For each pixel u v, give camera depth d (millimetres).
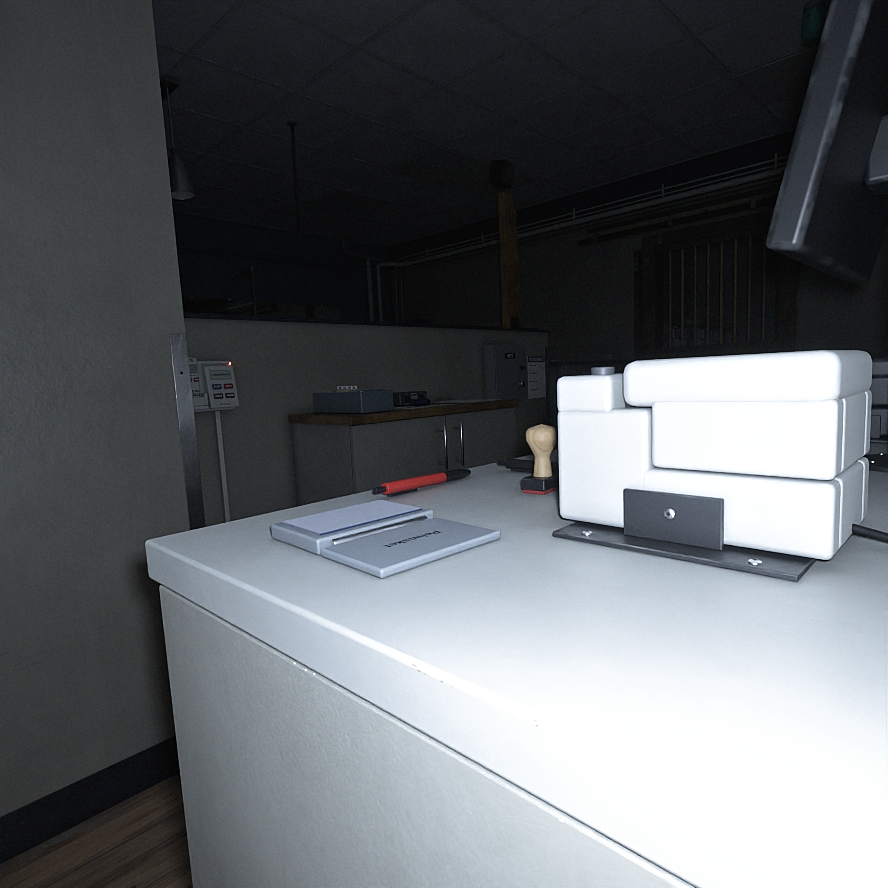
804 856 133
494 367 2939
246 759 346
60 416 1302
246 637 326
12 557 1251
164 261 1445
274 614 299
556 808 186
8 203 1215
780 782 151
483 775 205
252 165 4472
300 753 298
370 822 260
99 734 1393
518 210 6015
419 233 6830
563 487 399
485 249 6320
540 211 5836
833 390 286
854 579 286
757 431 310
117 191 1362
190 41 2835
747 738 169
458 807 216
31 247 1247
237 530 442
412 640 243
